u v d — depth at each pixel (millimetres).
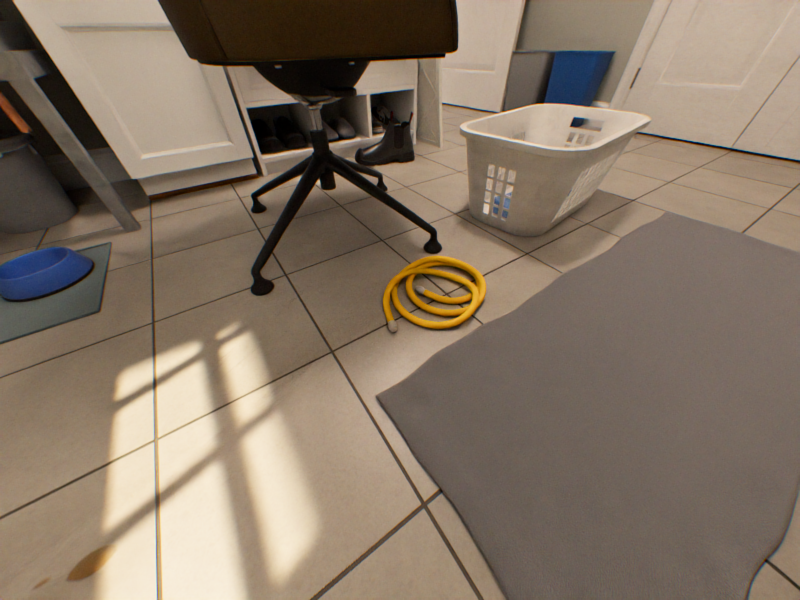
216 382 519
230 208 1062
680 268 732
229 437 447
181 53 899
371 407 478
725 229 861
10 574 335
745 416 449
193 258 820
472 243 850
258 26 382
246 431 453
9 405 494
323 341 585
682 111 1530
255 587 323
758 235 852
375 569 332
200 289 716
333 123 1516
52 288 704
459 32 2202
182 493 392
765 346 547
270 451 430
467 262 779
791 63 1212
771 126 1316
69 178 1208
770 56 1247
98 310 659
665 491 377
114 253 848
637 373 509
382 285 714
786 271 713
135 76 874
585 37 1743
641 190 1110
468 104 2399
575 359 533
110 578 331
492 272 744
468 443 428
